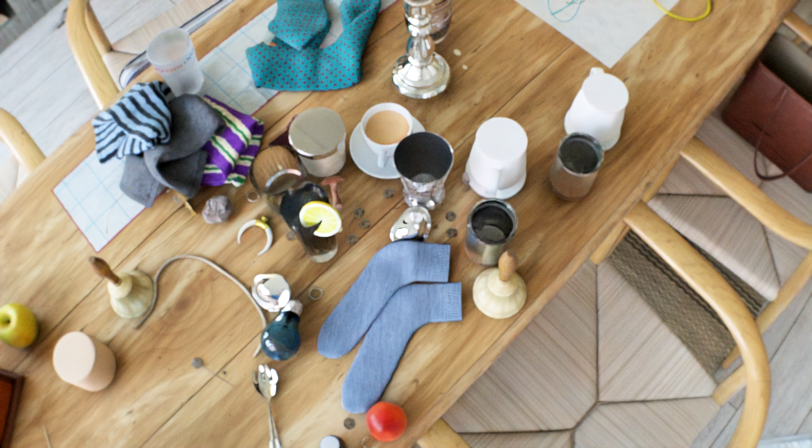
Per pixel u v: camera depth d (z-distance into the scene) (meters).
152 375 0.985
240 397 0.969
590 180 1.003
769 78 1.245
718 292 1.065
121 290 0.979
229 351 0.997
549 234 1.051
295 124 1.027
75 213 1.096
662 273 1.812
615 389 1.281
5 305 0.968
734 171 1.152
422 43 1.056
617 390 1.279
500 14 1.224
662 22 1.212
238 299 1.028
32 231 1.088
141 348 1.002
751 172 1.455
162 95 1.113
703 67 1.169
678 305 1.772
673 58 1.178
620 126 1.067
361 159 1.099
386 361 0.977
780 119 1.309
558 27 1.208
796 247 1.361
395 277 1.023
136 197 1.075
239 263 1.051
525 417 1.263
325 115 1.031
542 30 1.207
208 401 0.968
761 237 1.381
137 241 1.072
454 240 1.052
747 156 1.466
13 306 0.964
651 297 1.785
